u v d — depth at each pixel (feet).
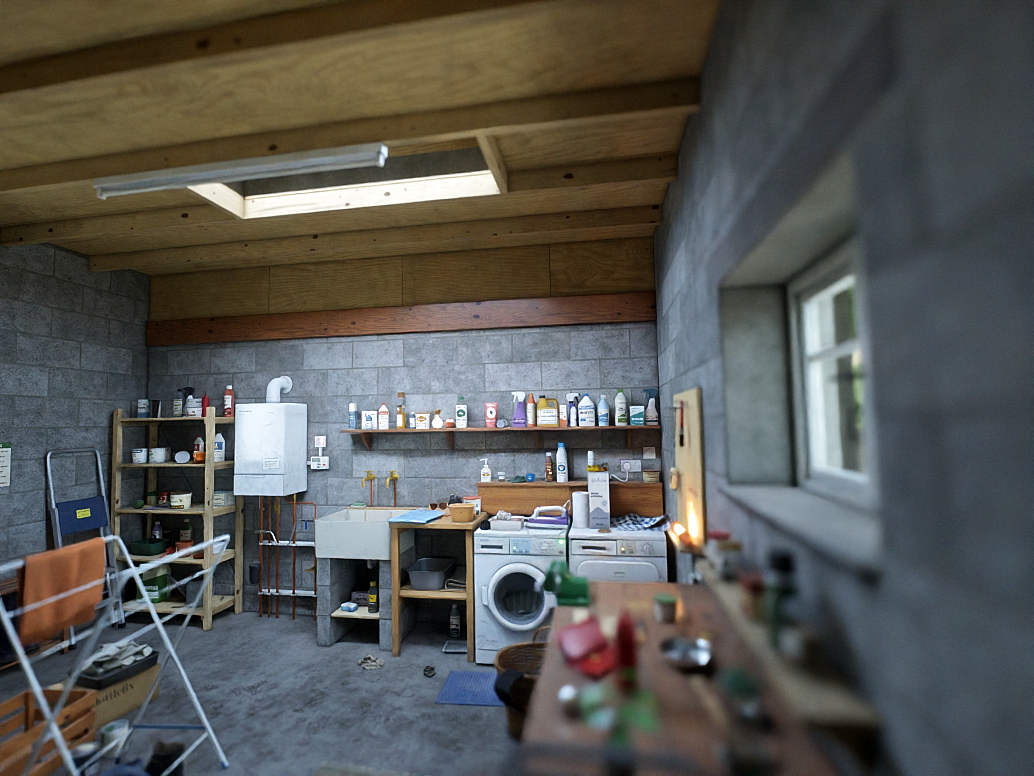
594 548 10.254
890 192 2.441
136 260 12.663
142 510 12.945
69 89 5.954
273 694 9.404
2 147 7.822
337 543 11.417
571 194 9.985
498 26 5.662
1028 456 1.684
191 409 13.079
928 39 2.114
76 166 8.216
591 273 12.540
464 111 7.093
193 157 7.827
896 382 2.441
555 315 12.528
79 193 9.462
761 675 4.305
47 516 11.782
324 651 11.182
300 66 6.233
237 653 11.121
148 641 11.774
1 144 7.737
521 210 10.710
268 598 13.222
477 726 8.332
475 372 12.911
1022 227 1.684
